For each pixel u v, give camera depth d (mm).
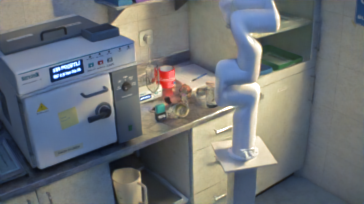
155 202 2094
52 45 1554
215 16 2229
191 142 1959
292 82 2460
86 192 1683
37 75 1373
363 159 2447
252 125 1657
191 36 2455
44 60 1412
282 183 2882
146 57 2354
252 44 1442
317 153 2758
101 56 1498
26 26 1826
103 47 1502
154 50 2370
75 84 1476
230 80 1530
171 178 2204
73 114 1509
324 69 2519
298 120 2636
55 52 1480
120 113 1633
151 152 2305
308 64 2500
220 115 1955
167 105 2013
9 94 1508
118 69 1562
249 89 1595
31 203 1540
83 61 1462
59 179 1548
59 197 1610
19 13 1838
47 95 1421
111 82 1571
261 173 2588
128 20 2204
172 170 2169
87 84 1503
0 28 1806
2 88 1607
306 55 2567
